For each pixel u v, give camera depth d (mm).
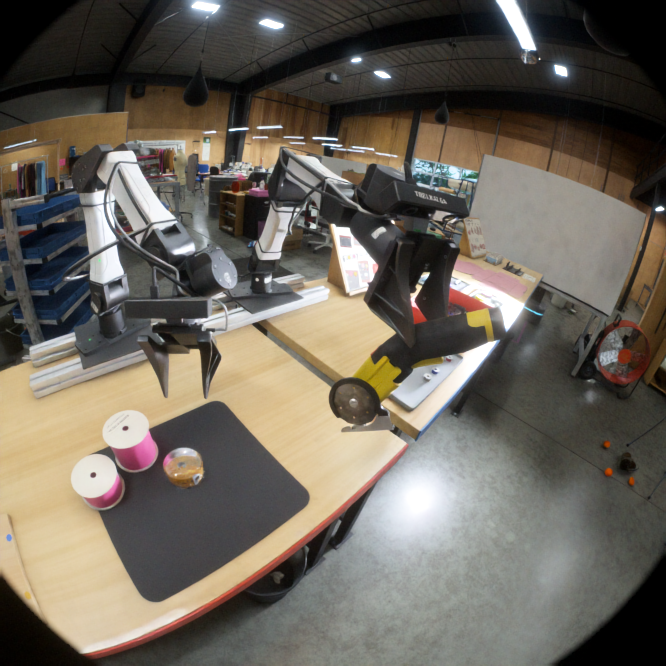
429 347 342
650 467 1364
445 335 331
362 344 848
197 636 626
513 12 634
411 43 5680
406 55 7643
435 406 660
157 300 368
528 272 2172
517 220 2493
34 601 139
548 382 2328
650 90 3051
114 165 384
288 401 614
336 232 1083
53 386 479
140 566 274
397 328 359
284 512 400
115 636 170
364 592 888
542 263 2431
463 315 329
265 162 13884
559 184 2089
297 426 560
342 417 412
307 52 7959
